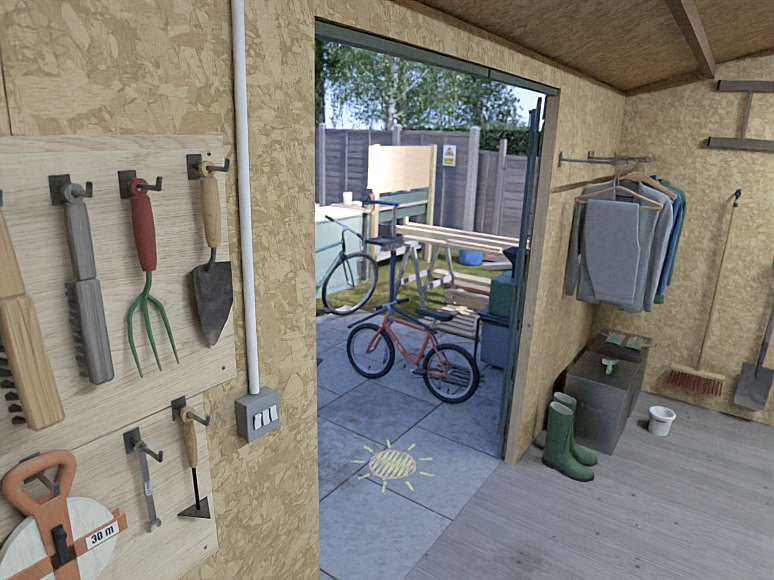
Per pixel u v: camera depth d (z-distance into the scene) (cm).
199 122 81.7
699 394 347.6
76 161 66.1
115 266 73.6
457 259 744.2
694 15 172.9
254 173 93.2
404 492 258.1
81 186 63.4
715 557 217.4
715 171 312.9
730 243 316.9
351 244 581.4
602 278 255.6
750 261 312.5
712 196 317.0
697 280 333.1
